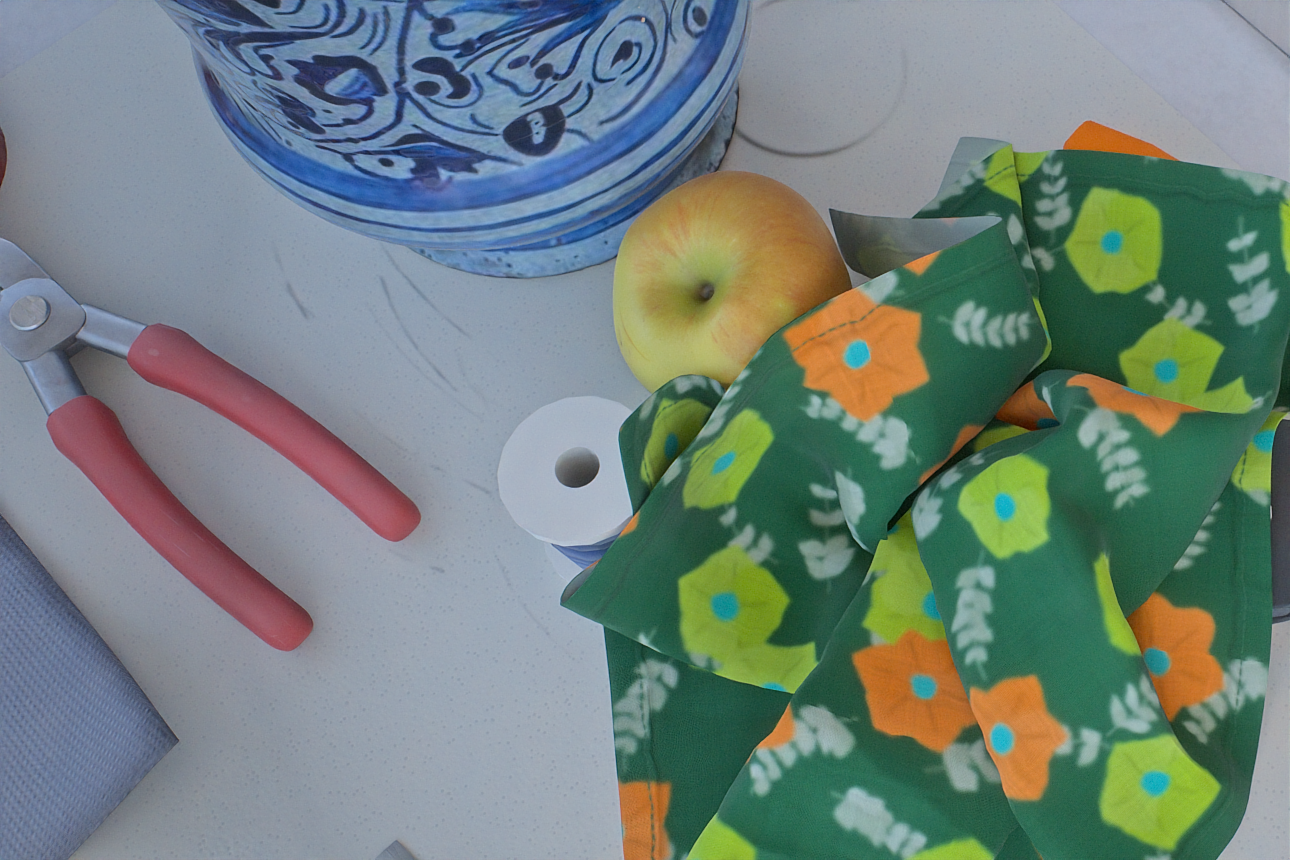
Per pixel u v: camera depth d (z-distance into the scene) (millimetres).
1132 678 510
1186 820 525
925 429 542
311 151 526
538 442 530
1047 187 604
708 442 524
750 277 528
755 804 511
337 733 546
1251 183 584
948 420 545
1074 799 516
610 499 523
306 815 537
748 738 545
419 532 569
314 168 530
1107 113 627
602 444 529
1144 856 519
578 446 529
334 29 463
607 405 534
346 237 607
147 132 622
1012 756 511
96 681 543
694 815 536
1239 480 550
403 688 551
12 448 579
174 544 554
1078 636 512
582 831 536
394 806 538
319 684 551
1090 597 509
